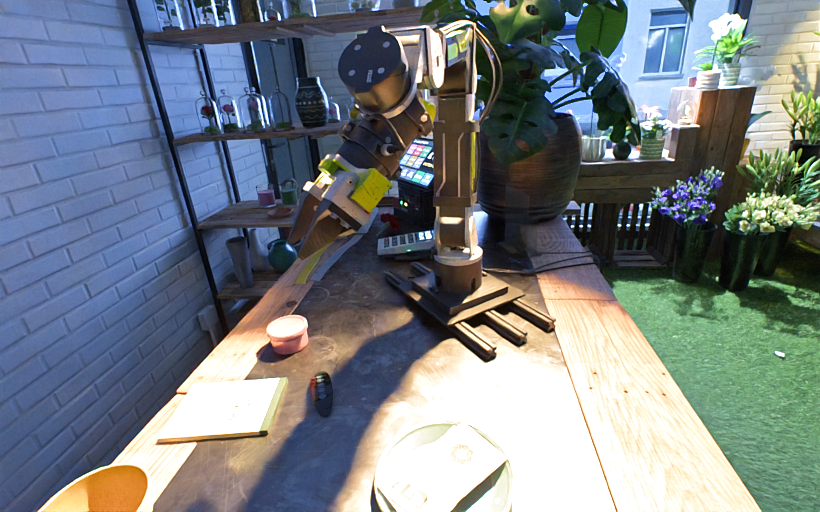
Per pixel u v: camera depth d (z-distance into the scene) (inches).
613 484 17.75
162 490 19.05
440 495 16.89
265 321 32.17
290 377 25.75
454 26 20.02
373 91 14.14
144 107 61.22
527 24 31.93
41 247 46.21
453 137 27.27
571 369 24.68
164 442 21.59
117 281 56.17
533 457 19.25
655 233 118.47
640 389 22.80
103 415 53.82
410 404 22.92
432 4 44.59
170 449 21.14
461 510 16.93
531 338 27.80
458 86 26.08
